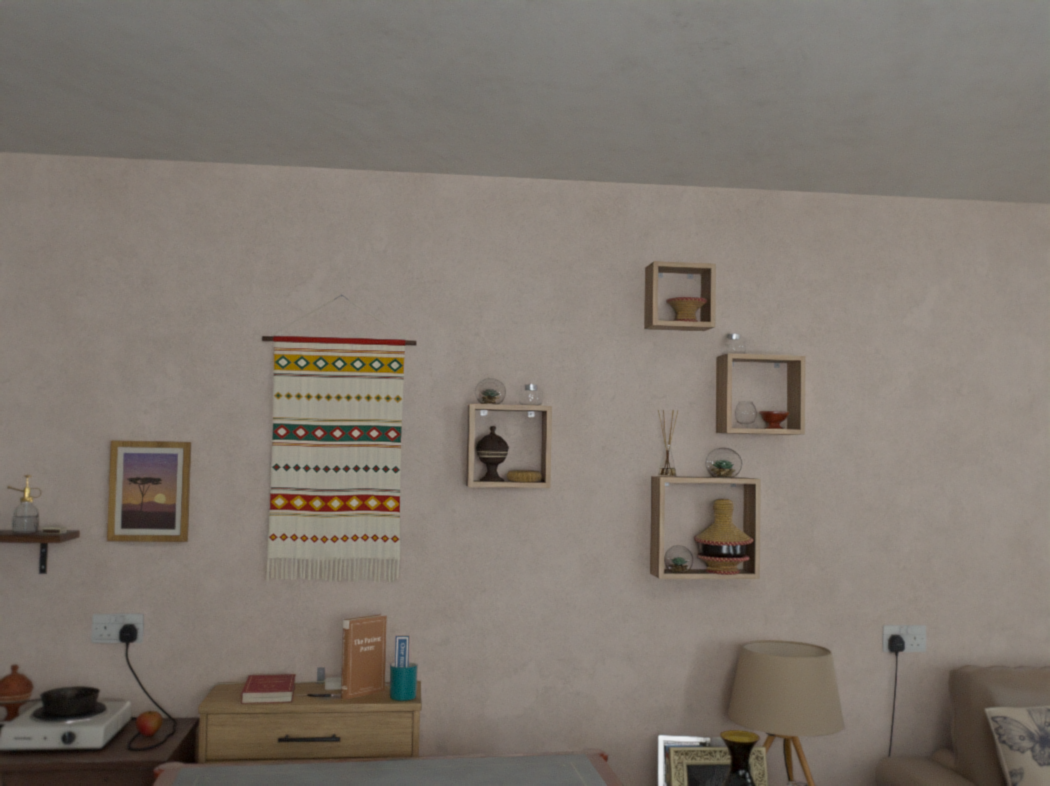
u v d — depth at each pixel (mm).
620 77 2291
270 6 1949
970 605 3288
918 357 3306
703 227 3240
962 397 3317
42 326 2989
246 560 3027
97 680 2962
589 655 3135
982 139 2697
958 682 3052
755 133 2682
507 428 3137
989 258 3350
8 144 2915
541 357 3159
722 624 3189
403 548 3083
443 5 1930
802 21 1972
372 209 3118
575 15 1964
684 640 3172
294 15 1988
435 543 3095
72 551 2970
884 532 3265
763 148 2816
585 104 2478
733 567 3072
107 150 2958
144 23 2040
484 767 2426
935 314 3319
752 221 3260
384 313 3108
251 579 3026
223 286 3055
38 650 2946
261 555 3033
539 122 2624
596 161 2977
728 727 3176
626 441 3179
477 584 3104
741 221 3256
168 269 3039
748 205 3261
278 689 2794
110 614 2966
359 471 3071
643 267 3211
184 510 2987
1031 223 3374
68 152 2987
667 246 3223
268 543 3024
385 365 3087
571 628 3132
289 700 2779
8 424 2965
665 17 1965
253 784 2277
